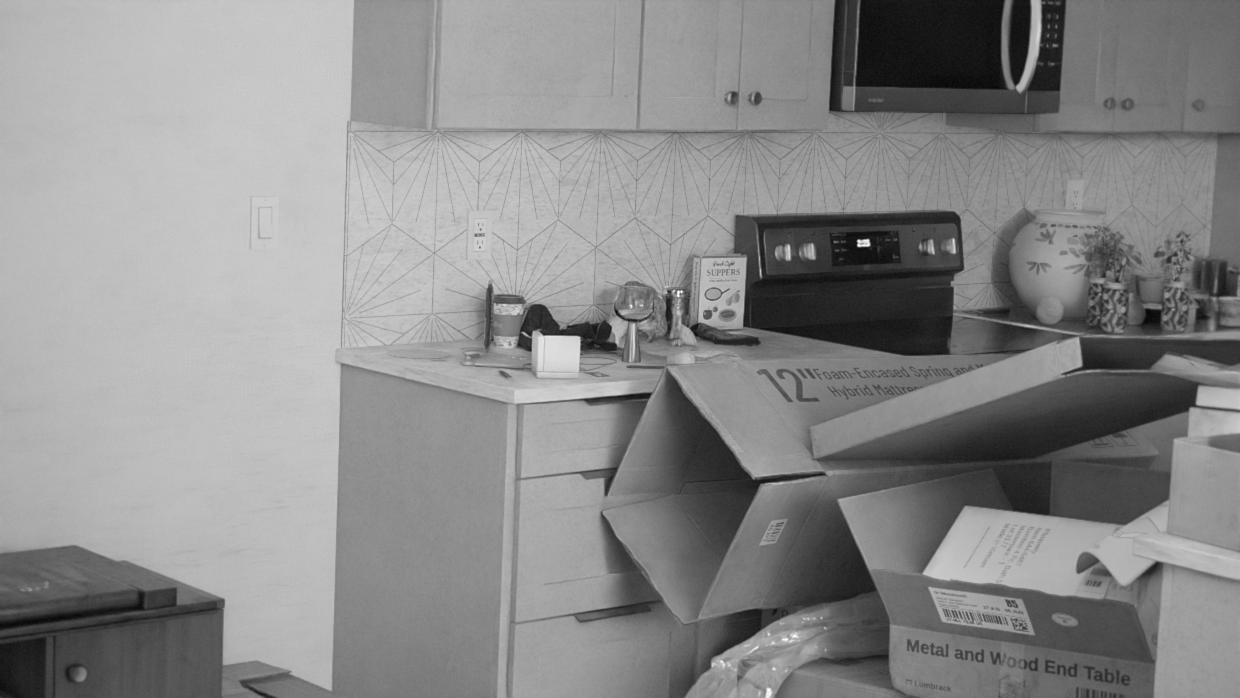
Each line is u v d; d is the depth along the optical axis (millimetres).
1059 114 6556
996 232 6951
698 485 5396
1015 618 4463
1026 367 4476
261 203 5386
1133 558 4378
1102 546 4425
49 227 5073
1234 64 7028
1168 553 3834
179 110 5232
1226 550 3806
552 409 5176
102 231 5152
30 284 5062
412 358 5460
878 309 6567
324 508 5605
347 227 5540
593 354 5654
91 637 4768
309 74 5429
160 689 4883
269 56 5357
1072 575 4546
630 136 6039
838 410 5183
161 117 5207
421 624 5399
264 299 5430
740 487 5476
